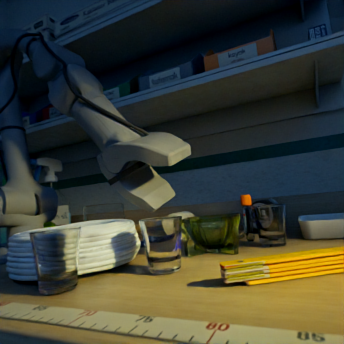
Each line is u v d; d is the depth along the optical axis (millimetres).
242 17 665
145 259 409
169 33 701
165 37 716
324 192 587
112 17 644
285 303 197
